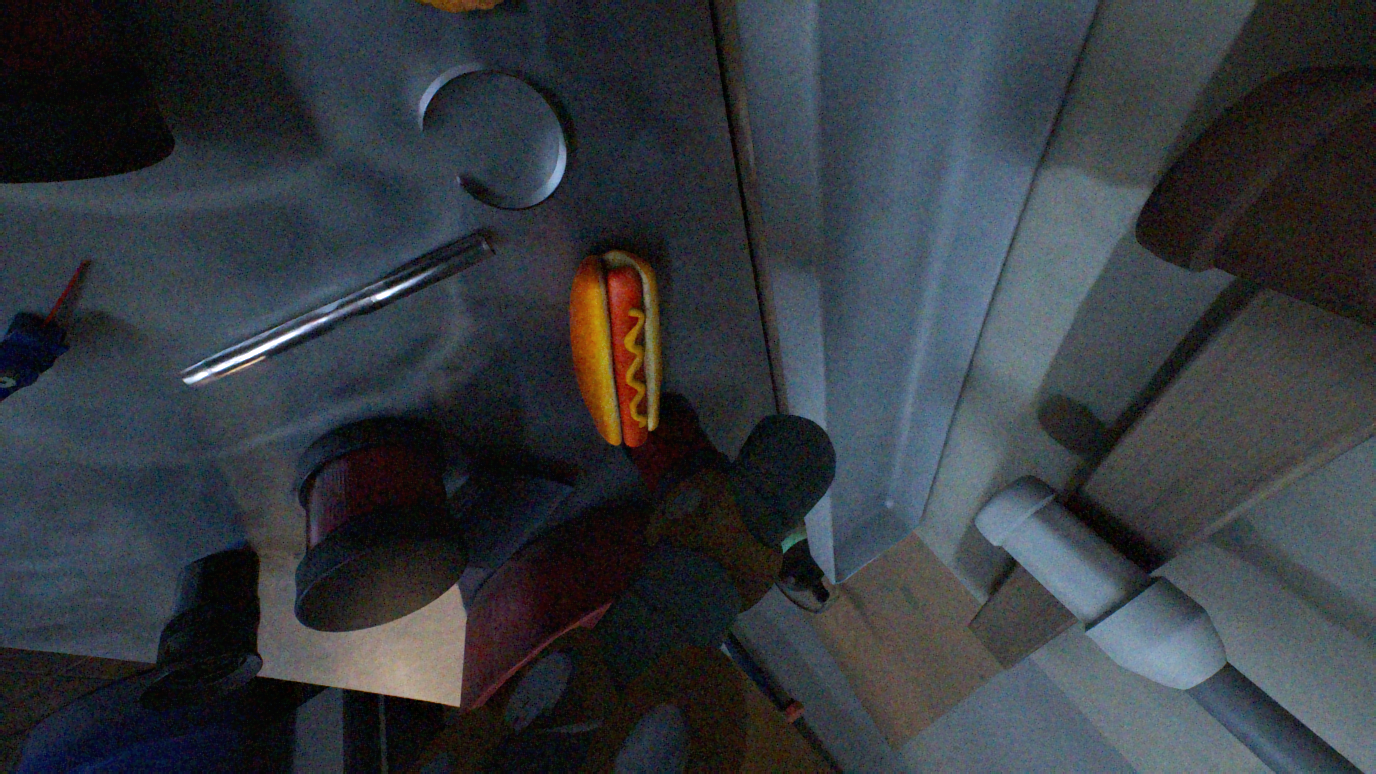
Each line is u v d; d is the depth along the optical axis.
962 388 0.227
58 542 0.269
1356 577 0.138
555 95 0.247
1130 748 0.275
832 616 1.054
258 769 1.636
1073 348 0.168
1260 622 0.168
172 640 0.280
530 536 0.456
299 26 0.195
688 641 0.065
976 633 0.298
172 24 0.183
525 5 0.222
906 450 0.302
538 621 0.399
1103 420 0.174
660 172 0.298
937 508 0.317
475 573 0.449
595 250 0.308
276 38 0.194
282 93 0.203
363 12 0.200
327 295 0.253
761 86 0.106
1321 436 0.102
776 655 1.513
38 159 0.141
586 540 0.450
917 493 0.322
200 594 0.296
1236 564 0.163
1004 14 0.132
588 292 0.277
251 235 0.225
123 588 0.300
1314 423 0.101
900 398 0.264
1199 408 0.117
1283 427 0.106
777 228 0.132
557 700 0.059
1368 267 0.064
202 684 0.291
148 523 0.283
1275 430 0.107
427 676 0.513
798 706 0.635
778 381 0.524
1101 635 0.144
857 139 0.139
